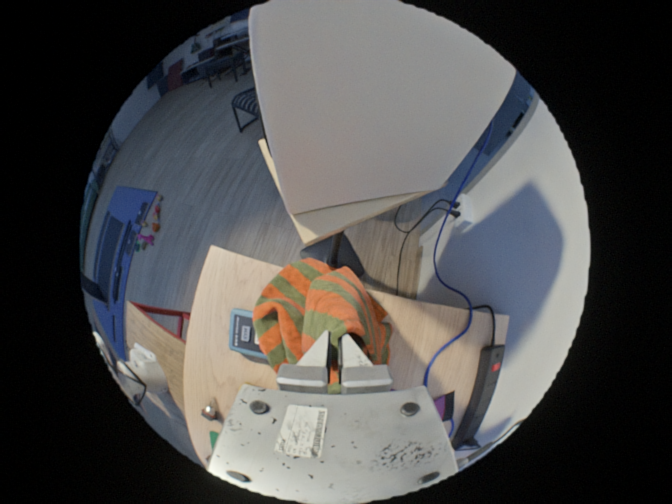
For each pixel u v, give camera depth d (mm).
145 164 1313
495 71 66
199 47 1159
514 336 296
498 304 407
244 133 1409
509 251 409
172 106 1729
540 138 212
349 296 175
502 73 61
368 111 143
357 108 138
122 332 773
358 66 96
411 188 297
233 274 318
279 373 67
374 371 69
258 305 269
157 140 1437
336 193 263
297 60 83
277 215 1185
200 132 1429
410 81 111
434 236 984
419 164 237
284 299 281
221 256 326
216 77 1967
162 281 995
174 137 1428
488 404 214
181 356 410
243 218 1167
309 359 83
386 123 160
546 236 254
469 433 189
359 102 132
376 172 237
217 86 1801
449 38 50
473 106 133
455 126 168
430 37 58
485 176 569
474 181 651
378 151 199
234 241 1119
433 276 891
